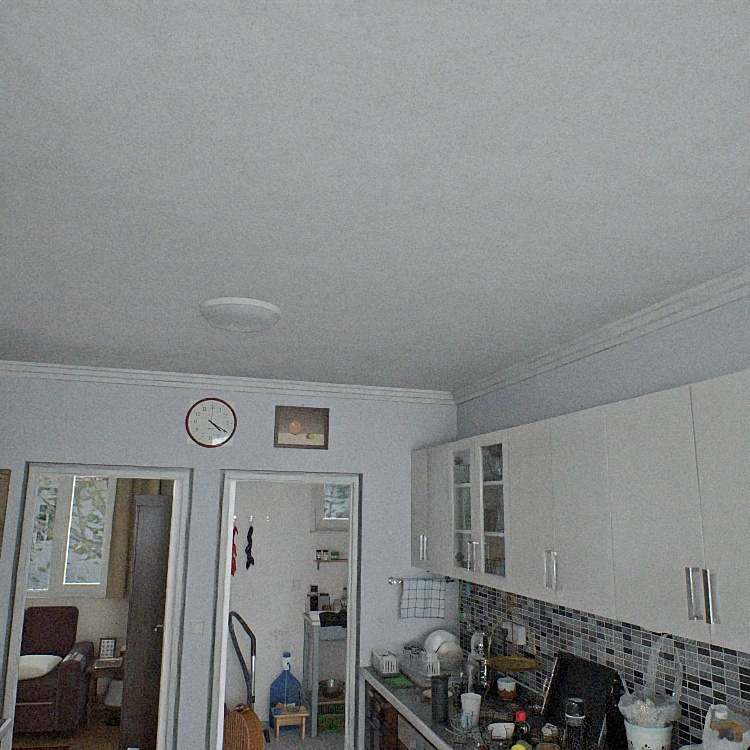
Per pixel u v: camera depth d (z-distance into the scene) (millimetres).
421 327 2670
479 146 1325
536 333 2734
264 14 968
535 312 2442
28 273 2090
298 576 5591
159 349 3110
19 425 3409
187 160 1392
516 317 2510
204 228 1739
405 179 1465
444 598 3799
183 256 1938
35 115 1225
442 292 2233
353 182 1483
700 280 2068
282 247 1863
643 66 1066
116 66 1086
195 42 1029
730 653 1933
